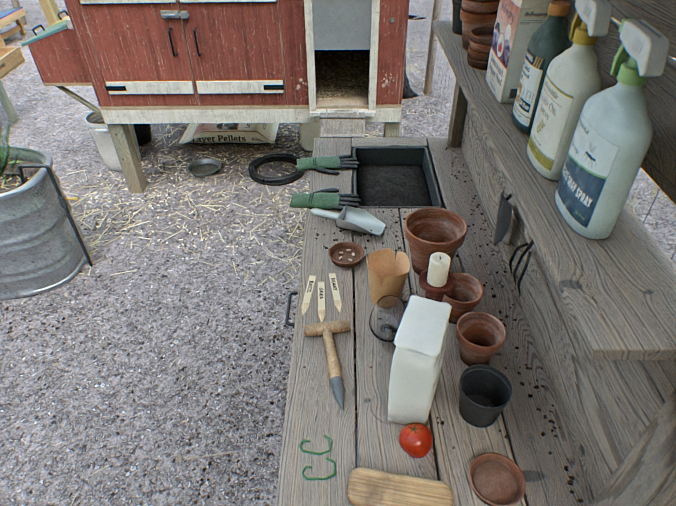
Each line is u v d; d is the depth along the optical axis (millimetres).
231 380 2159
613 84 809
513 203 1290
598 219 682
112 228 3026
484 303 1246
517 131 976
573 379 951
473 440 961
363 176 1842
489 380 1003
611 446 815
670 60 685
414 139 1939
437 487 838
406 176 1804
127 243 2915
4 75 5095
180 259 2796
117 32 2646
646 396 720
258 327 2394
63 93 4712
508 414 1004
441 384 1062
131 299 2554
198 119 2962
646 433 655
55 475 1842
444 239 1339
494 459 920
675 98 657
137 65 2758
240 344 2314
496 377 989
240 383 2146
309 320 1209
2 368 2225
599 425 853
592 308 605
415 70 5063
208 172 3525
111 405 2070
